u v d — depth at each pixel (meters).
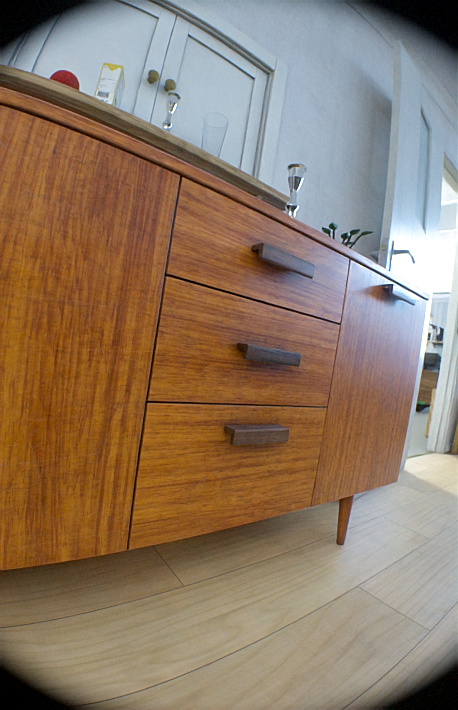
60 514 0.414
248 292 0.559
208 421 0.538
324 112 1.261
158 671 0.462
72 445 0.417
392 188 1.223
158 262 0.459
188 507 0.533
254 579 0.742
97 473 0.439
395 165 1.218
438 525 1.135
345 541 0.969
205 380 0.526
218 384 0.542
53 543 0.411
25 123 0.341
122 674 0.443
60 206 0.378
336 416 0.745
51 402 0.397
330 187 1.321
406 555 0.915
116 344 0.437
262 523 1.022
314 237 0.636
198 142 0.976
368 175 1.472
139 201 0.434
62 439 0.409
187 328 0.497
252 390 0.588
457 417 2.501
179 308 0.486
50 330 0.388
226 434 0.563
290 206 0.664
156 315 0.466
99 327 0.422
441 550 0.953
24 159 0.347
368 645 0.562
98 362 0.426
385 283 0.811
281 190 1.166
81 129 0.376
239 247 0.538
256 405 0.603
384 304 0.817
